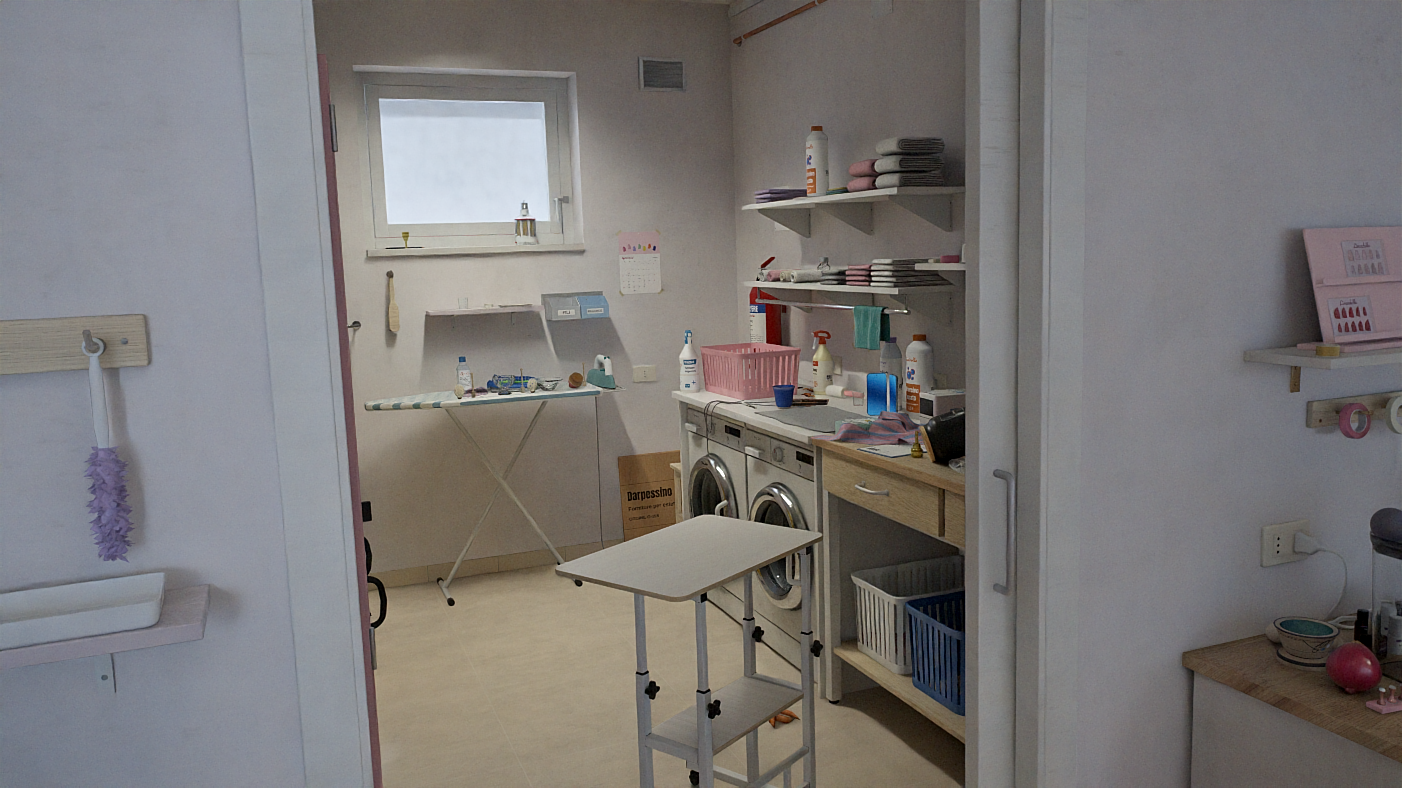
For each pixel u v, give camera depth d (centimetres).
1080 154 168.7
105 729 125.2
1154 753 191.1
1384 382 203.7
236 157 123.8
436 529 493.1
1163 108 175.7
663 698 357.4
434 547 493.7
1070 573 177.5
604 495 522.8
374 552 483.5
